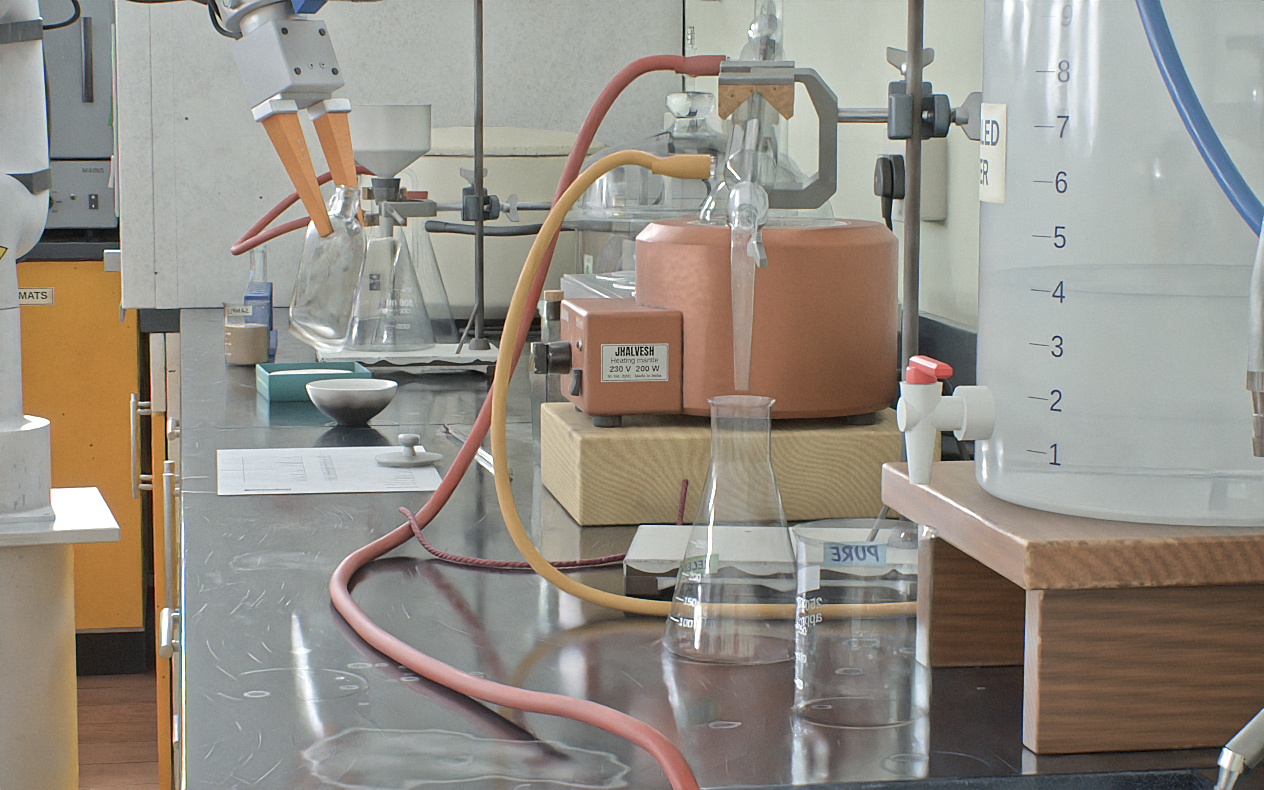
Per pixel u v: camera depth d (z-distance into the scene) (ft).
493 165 11.091
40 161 7.414
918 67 5.430
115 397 17.223
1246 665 4.187
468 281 11.149
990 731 4.301
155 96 12.012
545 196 11.185
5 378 7.088
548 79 12.297
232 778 3.999
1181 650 4.165
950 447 7.625
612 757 4.130
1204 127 3.955
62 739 7.196
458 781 3.986
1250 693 4.194
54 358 17.127
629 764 4.088
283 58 6.808
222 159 12.097
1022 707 4.467
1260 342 3.047
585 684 4.627
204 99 12.050
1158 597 4.147
